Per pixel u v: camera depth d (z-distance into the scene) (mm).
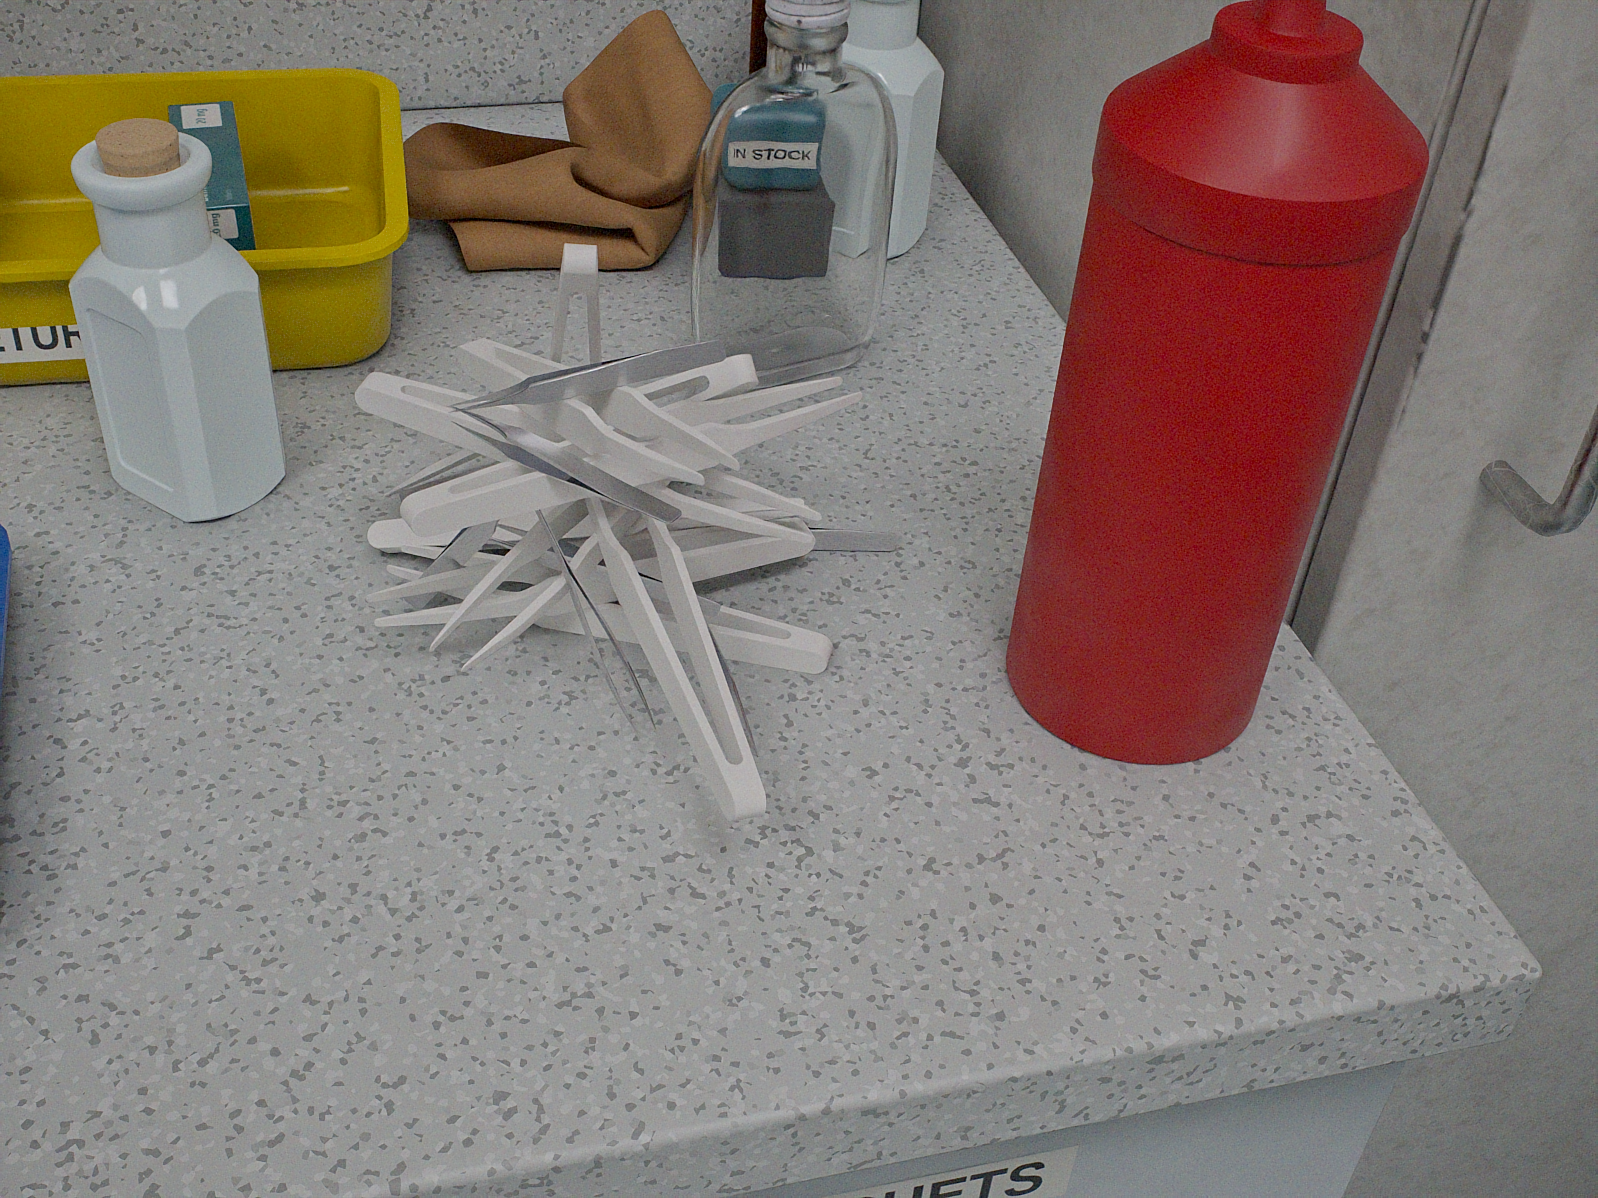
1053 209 755
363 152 752
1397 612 584
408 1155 398
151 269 529
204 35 794
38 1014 423
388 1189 391
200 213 532
